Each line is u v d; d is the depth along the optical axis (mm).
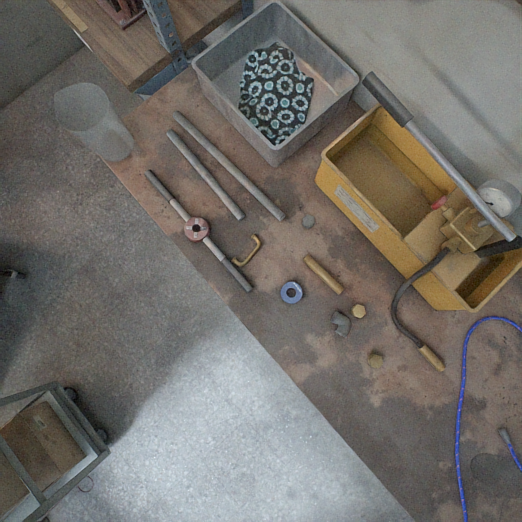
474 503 639
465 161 636
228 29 1013
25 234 1613
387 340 690
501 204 469
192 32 761
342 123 767
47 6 1501
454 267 564
